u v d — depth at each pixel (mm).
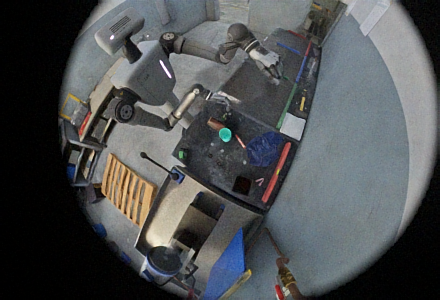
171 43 473
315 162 524
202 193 660
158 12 1431
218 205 659
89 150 936
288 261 223
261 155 747
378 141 224
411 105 130
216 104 894
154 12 1354
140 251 317
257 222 605
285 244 311
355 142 325
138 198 986
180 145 749
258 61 351
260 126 865
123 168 1088
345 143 378
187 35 2418
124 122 329
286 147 777
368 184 193
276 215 539
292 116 916
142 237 421
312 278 109
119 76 292
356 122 360
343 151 369
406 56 142
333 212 248
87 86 821
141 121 431
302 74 1125
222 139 748
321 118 695
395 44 186
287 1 1647
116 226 708
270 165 768
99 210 689
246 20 2928
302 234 288
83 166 775
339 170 338
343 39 737
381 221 97
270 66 341
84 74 686
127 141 1341
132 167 1216
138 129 1447
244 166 749
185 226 474
